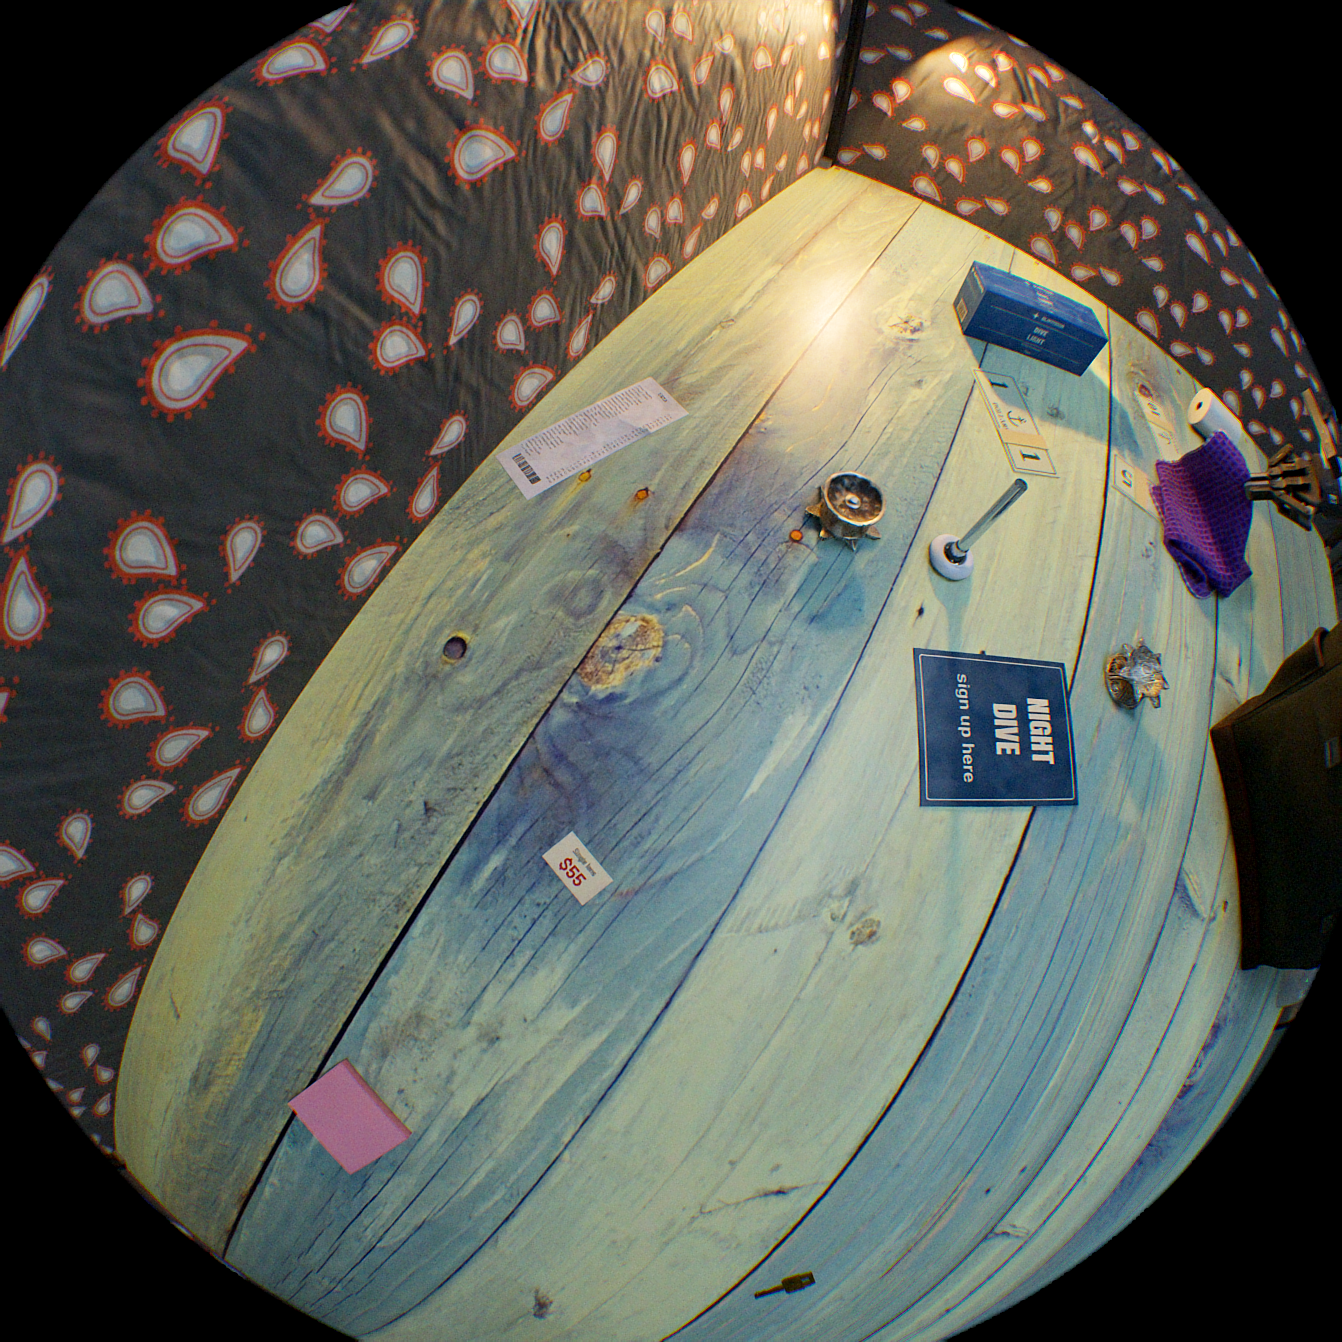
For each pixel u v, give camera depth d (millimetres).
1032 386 525
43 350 101
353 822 374
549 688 407
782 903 361
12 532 131
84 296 106
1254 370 448
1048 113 364
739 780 388
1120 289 569
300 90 121
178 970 327
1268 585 457
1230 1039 281
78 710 209
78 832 227
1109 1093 293
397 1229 268
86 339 124
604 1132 309
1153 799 378
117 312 132
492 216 298
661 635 421
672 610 427
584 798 383
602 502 457
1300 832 242
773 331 531
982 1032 326
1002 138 475
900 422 494
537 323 418
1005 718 401
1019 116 411
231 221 155
